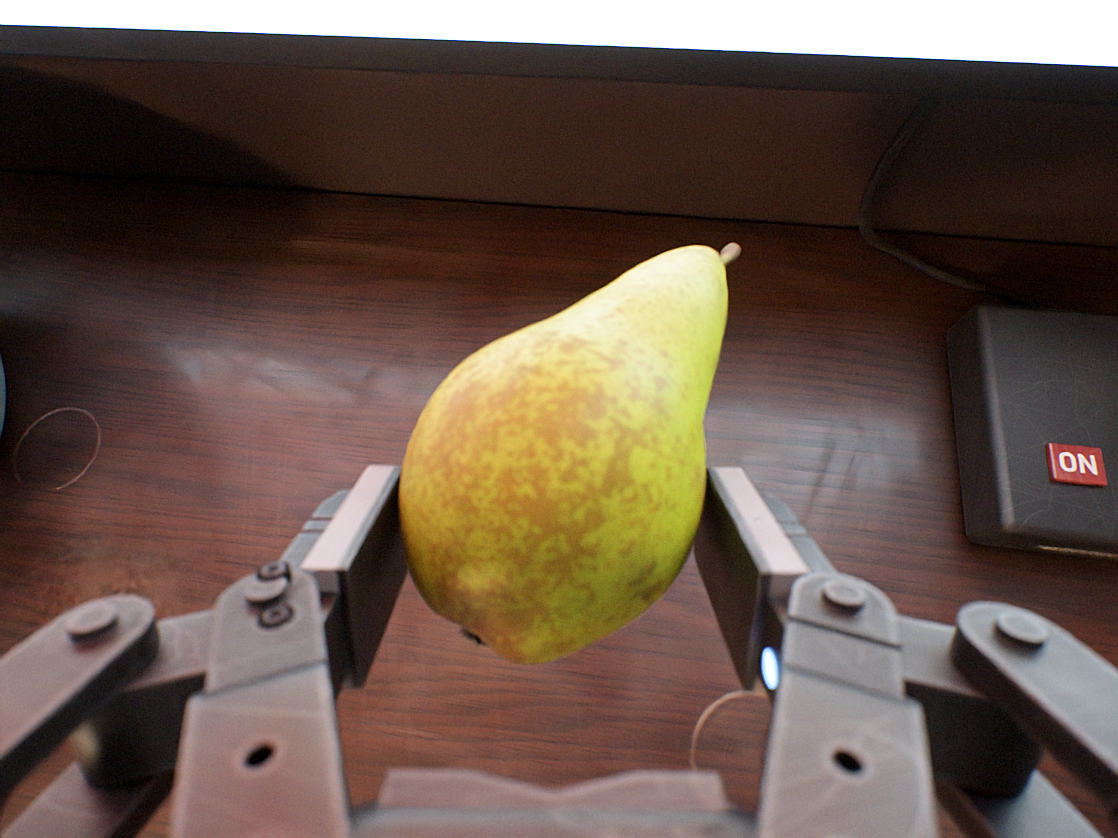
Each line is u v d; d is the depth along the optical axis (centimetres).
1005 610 7.5
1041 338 29.5
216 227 40.3
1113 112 27.7
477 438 9.4
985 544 28.8
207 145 38.6
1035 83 20.9
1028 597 28.6
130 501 33.6
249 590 7.6
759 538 9.2
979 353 29.8
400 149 36.5
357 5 21.8
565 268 37.2
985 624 7.3
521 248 37.9
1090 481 26.6
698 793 5.5
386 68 24.2
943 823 25.6
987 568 29.2
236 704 5.5
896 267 35.6
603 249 37.5
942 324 34.1
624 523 9.3
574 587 9.4
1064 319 29.8
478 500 9.2
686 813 5.2
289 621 7.3
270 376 35.8
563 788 27.1
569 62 22.8
